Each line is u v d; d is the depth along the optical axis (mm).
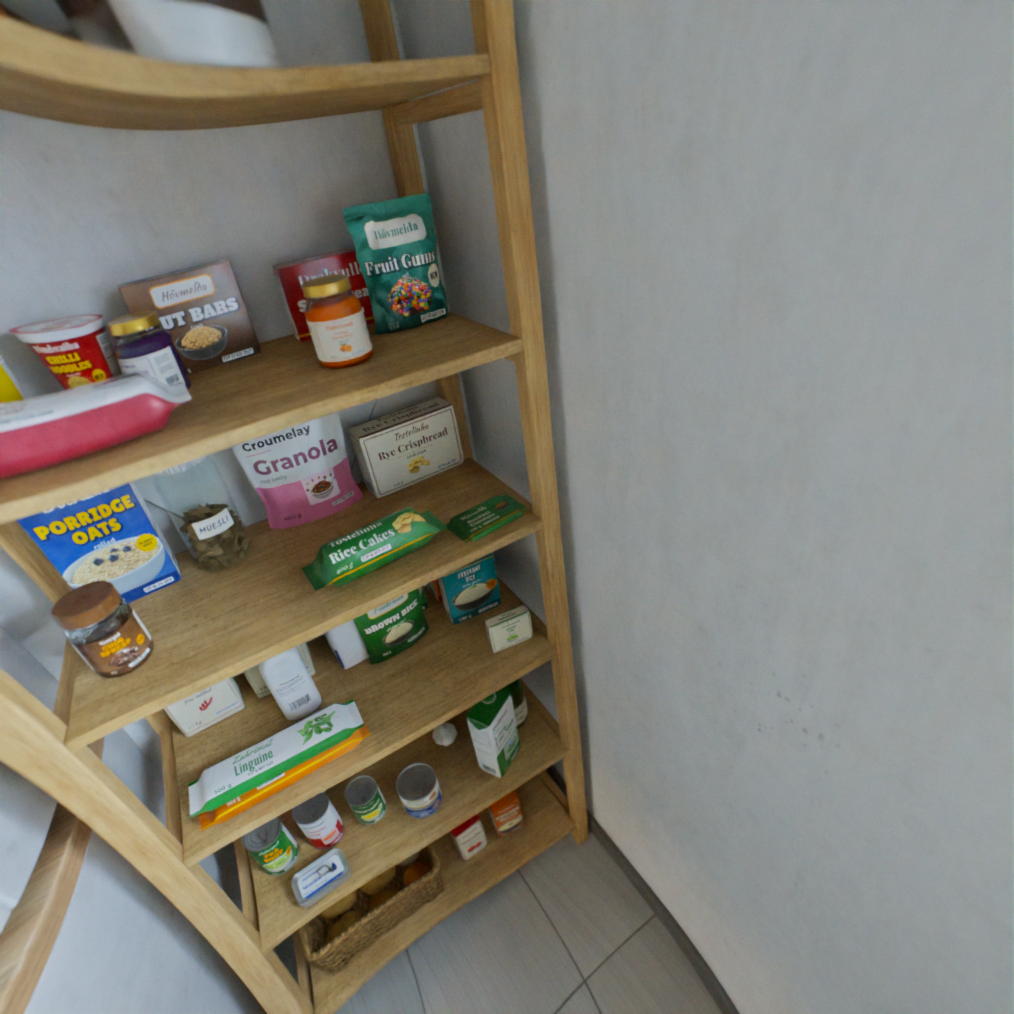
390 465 1027
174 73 476
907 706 529
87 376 717
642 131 540
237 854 1170
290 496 960
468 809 1183
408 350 775
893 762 569
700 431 633
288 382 724
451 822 1163
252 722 1033
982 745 487
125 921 852
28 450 559
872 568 508
